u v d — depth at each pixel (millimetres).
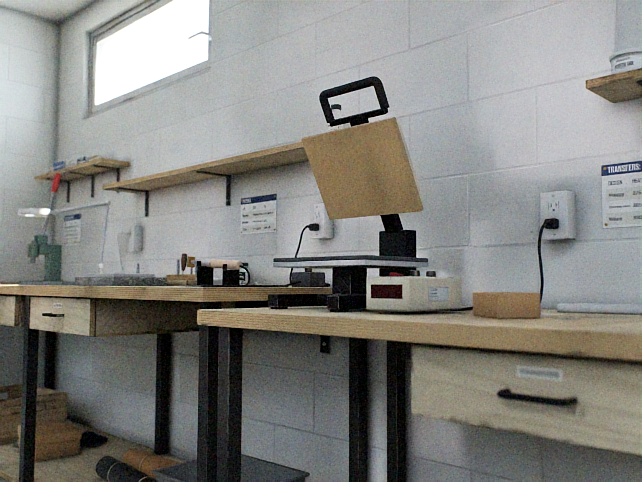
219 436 1455
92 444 2900
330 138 1597
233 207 2543
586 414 867
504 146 1723
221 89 2638
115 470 2295
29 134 3655
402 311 1251
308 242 2234
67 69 3703
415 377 1067
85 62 3565
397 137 1467
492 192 1741
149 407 2904
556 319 1109
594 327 907
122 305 2080
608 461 1495
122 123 3213
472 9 1814
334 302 1363
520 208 1681
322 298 1570
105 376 3206
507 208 1707
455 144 1831
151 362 2912
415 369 1068
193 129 2767
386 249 1688
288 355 2277
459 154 1820
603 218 1528
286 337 2288
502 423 953
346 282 1517
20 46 3640
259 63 2473
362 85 1533
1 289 2476
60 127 3732
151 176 2664
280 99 2376
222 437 1447
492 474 1700
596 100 1556
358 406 1972
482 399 978
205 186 2684
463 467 1762
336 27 2190
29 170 3646
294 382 2248
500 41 1747
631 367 830
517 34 1712
